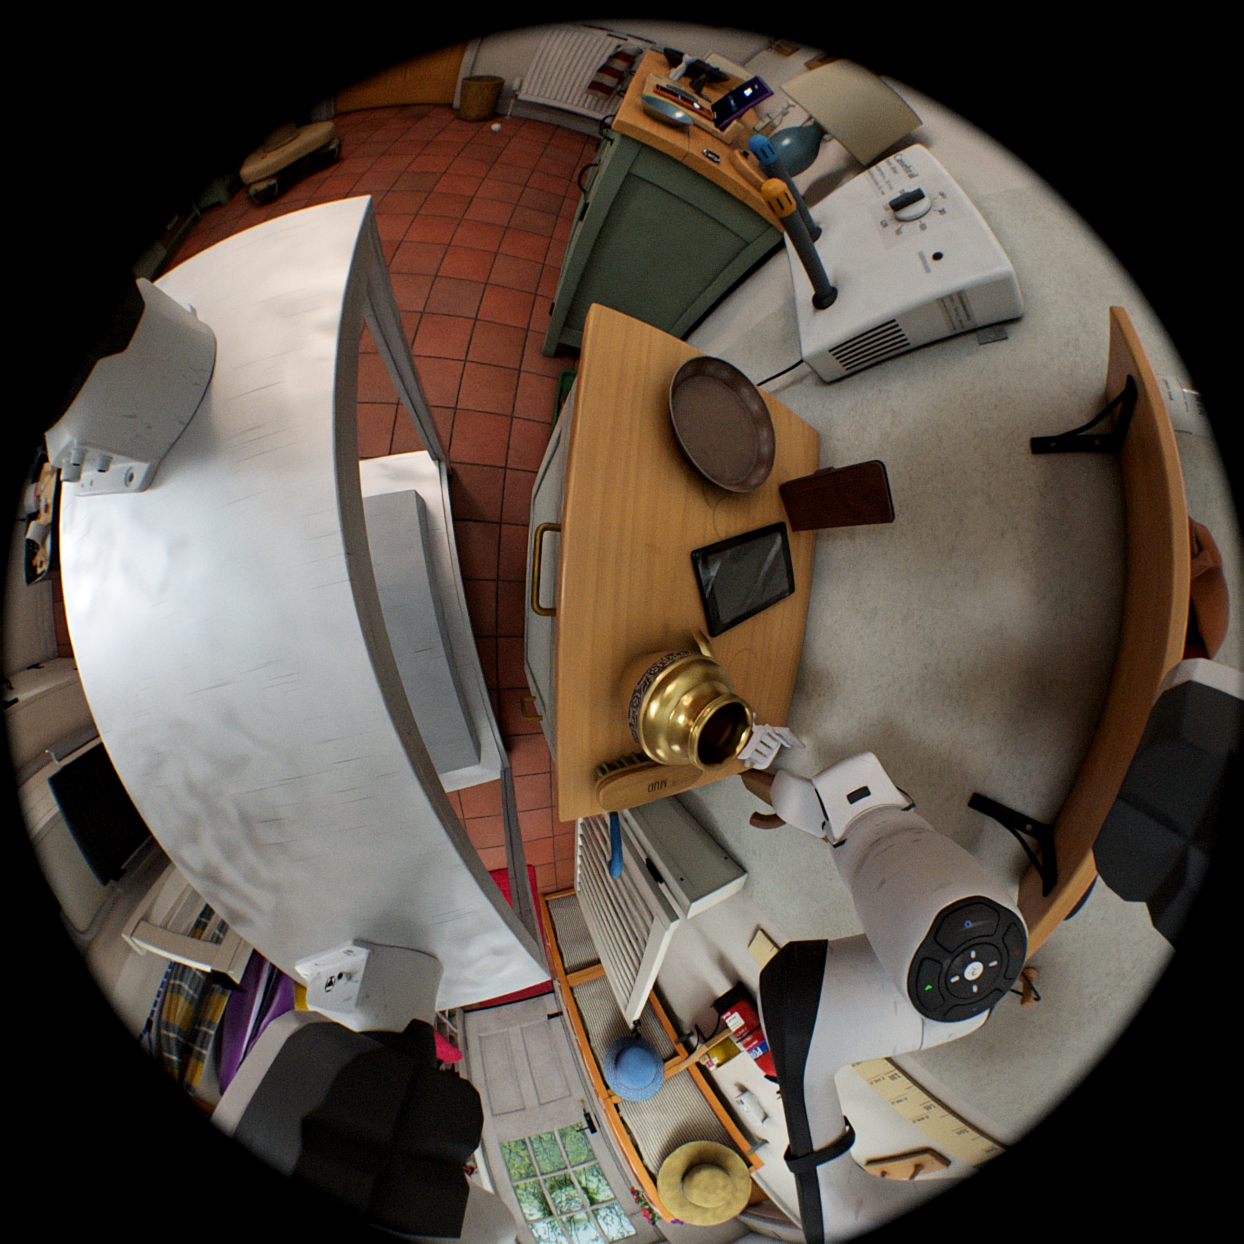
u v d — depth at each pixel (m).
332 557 0.154
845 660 0.398
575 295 0.544
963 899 0.069
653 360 0.254
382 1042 0.115
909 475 0.280
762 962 0.457
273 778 0.151
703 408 0.288
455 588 0.751
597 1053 0.586
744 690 0.420
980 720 0.220
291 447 0.120
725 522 0.341
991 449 0.176
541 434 0.871
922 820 0.151
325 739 0.172
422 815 0.219
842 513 0.313
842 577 0.397
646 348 0.247
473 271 0.577
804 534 0.415
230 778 0.130
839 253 0.188
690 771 0.346
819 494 0.323
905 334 0.196
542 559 0.593
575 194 0.553
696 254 0.392
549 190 0.507
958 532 0.236
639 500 0.287
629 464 0.274
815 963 0.127
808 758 0.453
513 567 0.943
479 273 0.589
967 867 0.082
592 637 0.299
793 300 0.357
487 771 0.899
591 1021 0.710
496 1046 1.067
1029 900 0.095
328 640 0.164
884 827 0.157
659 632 0.332
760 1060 0.307
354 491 0.174
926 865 0.099
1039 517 0.146
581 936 1.095
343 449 0.151
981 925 0.055
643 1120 0.346
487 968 0.288
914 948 0.070
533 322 0.735
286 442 0.116
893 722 0.324
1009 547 0.183
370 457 0.657
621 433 0.262
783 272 0.349
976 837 0.199
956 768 0.240
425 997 0.195
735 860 0.595
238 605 0.124
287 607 0.144
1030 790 0.154
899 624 0.319
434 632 0.666
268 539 0.127
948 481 0.235
